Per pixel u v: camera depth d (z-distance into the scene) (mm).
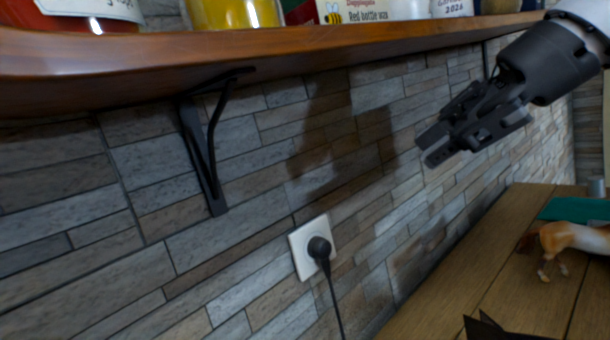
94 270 338
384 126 674
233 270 440
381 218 670
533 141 1374
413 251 754
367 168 638
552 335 557
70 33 163
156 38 186
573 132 1868
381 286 670
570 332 559
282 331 498
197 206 406
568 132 1803
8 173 301
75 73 163
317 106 543
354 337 615
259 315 469
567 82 302
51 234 315
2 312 306
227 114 432
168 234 386
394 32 345
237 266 444
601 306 601
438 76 823
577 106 1817
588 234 604
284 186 500
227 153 433
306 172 531
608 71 1697
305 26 263
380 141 664
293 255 499
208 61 208
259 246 467
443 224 854
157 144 375
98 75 170
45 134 312
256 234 463
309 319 535
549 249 638
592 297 619
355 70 604
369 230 644
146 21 365
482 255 798
